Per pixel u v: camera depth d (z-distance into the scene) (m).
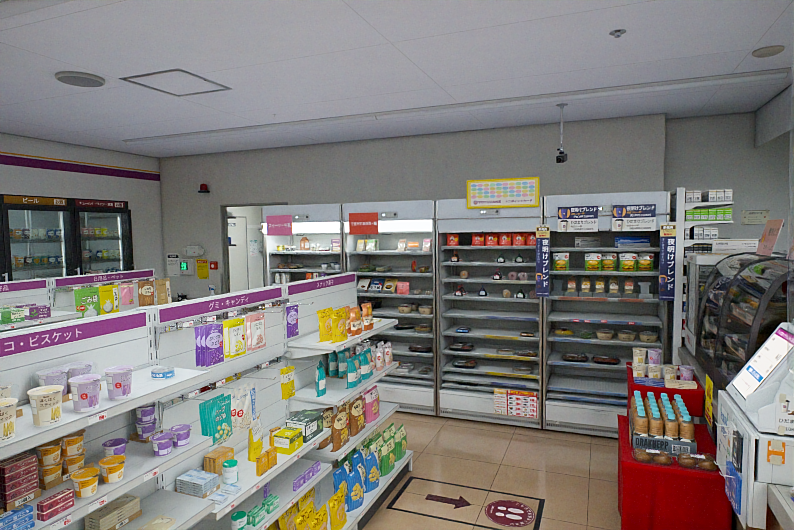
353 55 2.888
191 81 3.333
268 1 2.200
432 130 5.072
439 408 4.615
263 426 2.672
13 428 1.301
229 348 2.110
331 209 4.878
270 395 2.726
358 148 5.558
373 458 3.095
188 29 2.488
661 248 3.845
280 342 2.805
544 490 3.320
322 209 4.913
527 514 3.042
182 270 6.537
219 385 2.311
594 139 4.684
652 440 2.529
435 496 3.264
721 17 2.438
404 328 4.954
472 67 3.131
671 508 2.358
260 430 2.458
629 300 4.046
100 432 1.798
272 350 2.737
